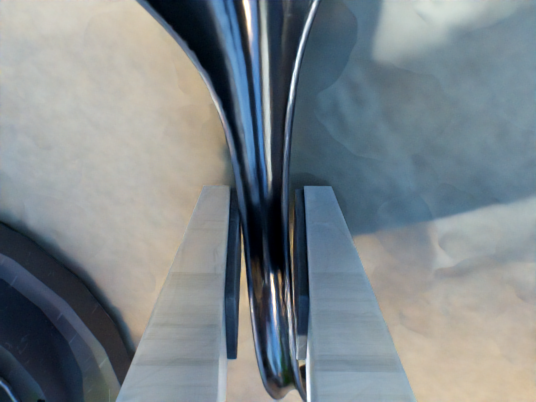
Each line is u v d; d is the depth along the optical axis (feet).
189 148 0.611
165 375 0.442
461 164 0.557
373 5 0.509
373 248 0.619
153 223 0.665
